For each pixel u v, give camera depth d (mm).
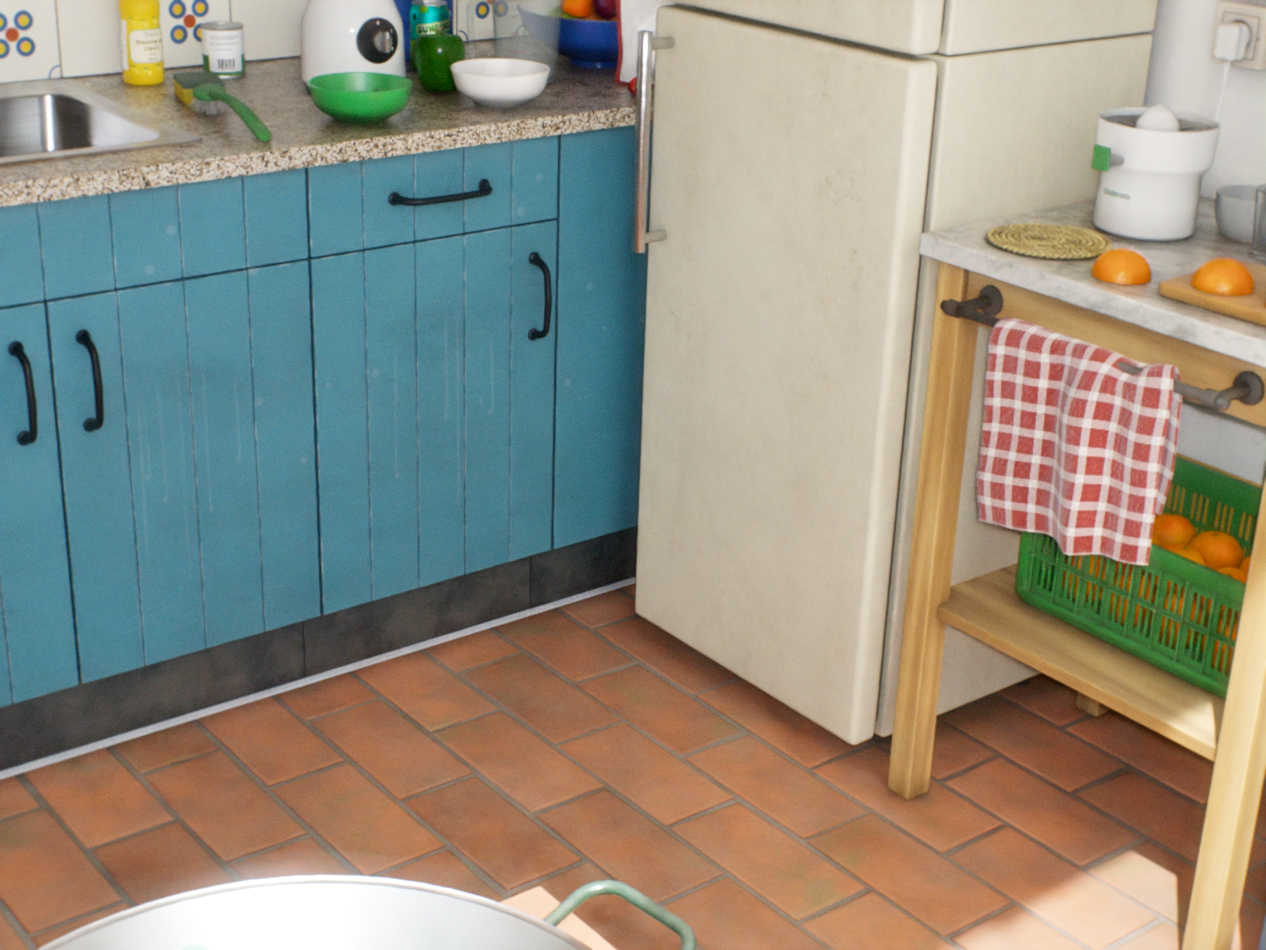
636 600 3226
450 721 2965
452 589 3184
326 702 3007
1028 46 2598
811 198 2663
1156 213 2476
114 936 1109
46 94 2878
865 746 2943
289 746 2876
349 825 2683
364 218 2764
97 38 3016
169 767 2816
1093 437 2253
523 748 2895
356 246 2771
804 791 2811
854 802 2792
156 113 2786
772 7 2644
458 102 2937
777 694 2968
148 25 2944
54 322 2516
